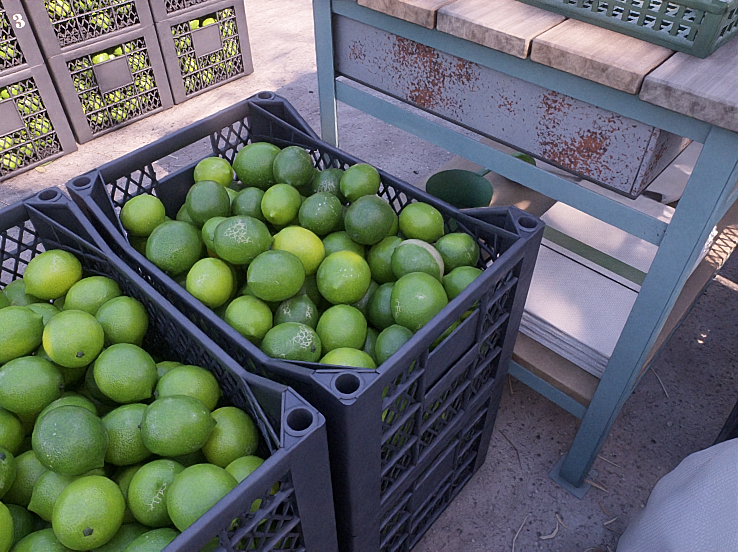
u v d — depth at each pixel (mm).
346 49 944
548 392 1025
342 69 975
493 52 752
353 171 863
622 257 1124
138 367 651
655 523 762
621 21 683
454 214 833
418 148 1950
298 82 2294
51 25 1729
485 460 1148
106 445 583
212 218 795
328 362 647
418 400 702
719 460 697
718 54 648
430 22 761
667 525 731
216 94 2226
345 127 2048
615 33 690
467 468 1093
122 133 2025
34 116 1825
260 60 2440
